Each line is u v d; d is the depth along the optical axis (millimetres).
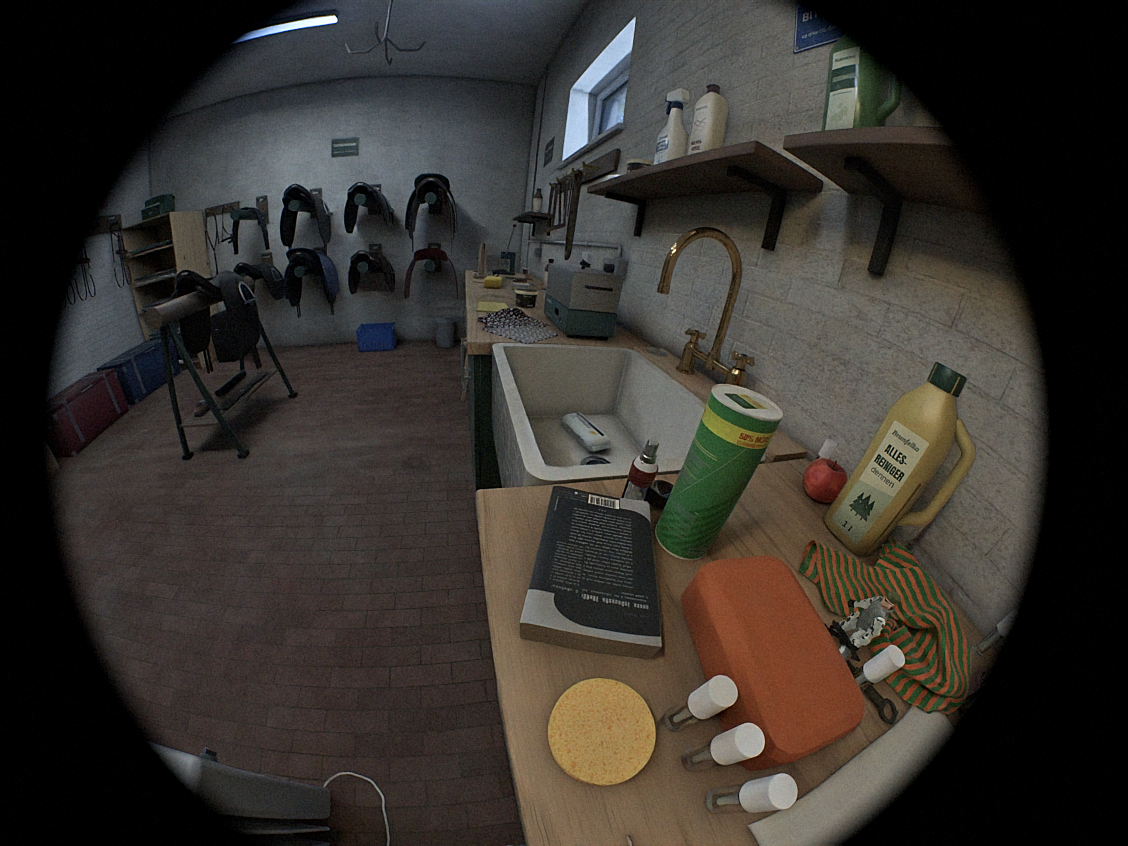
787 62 367
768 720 142
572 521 318
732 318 721
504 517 354
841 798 111
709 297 791
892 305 354
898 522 290
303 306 3129
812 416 533
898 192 274
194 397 2115
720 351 716
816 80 332
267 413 2045
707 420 266
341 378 2655
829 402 495
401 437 1995
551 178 2147
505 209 3140
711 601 225
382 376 2758
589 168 1414
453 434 2090
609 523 323
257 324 1722
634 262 1150
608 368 994
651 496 384
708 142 545
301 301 3092
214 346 2668
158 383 2173
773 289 591
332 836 391
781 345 592
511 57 1883
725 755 126
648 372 876
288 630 893
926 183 208
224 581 961
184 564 950
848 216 390
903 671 181
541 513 365
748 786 112
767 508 406
